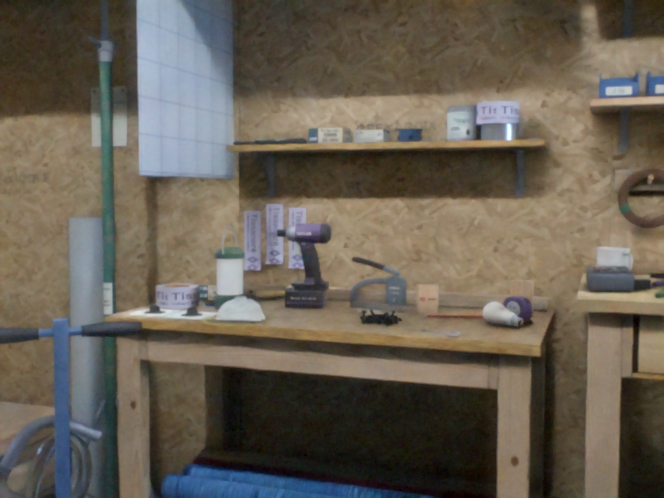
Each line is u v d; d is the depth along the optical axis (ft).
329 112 8.205
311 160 8.305
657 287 6.310
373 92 8.034
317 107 8.246
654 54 7.145
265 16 8.377
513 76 7.564
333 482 7.398
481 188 7.731
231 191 8.639
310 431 8.502
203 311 7.288
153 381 9.122
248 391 8.722
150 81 6.924
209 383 8.590
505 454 5.953
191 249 8.850
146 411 7.106
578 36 7.349
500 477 5.976
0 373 9.851
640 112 7.212
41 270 9.550
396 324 6.603
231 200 8.646
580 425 7.560
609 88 6.723
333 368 6.375
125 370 7.037
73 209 9.342
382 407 8.213
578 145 7.407
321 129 7.769
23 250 9.620
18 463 8.491
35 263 9.573
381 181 8.064
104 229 8.099
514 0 7.519
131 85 8.974
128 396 7.043
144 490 7.114
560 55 7.411
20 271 9.654
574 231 7.466
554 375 7.611
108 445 8.245
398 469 8.197
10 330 5.511
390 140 8.006
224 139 8.298
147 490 7.161
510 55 7.562
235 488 7.108
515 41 7.539
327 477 7.453
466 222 7.800
